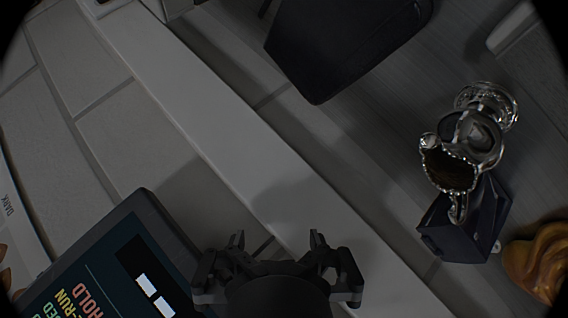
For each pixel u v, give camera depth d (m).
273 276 0.144
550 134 0.156
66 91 0.371
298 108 0.412
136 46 0.355
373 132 0.345
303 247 0.287
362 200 0.372
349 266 0.193
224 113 0.332
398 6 0.173
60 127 0.349
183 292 0.225
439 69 0.207
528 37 0.093
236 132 0.325
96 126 0.358
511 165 0.205
